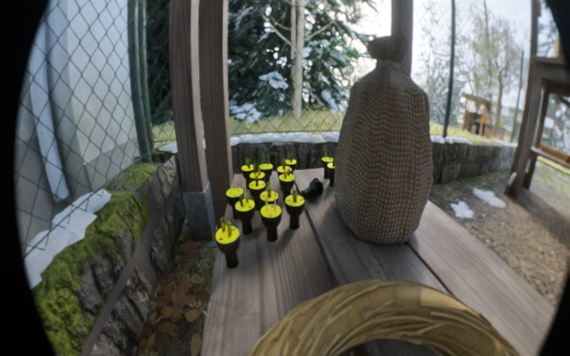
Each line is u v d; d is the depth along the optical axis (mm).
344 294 140
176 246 507
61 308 100
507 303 126
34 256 105
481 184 920
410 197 223
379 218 238
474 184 921
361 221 252
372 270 219
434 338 110
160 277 395
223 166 415
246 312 169
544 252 343
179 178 610
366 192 242
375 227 247
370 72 258
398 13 402
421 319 117
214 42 331
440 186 918
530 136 613
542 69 470
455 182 967
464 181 981
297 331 116
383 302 133
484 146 1004
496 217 606
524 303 114
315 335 113
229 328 152
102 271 191
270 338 113
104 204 278
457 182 967
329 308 129
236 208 262
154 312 311
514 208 647
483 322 90
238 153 643
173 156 555
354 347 139
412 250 248
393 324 127
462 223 606
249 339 145
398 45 222
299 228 297
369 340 143
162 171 466
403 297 133
